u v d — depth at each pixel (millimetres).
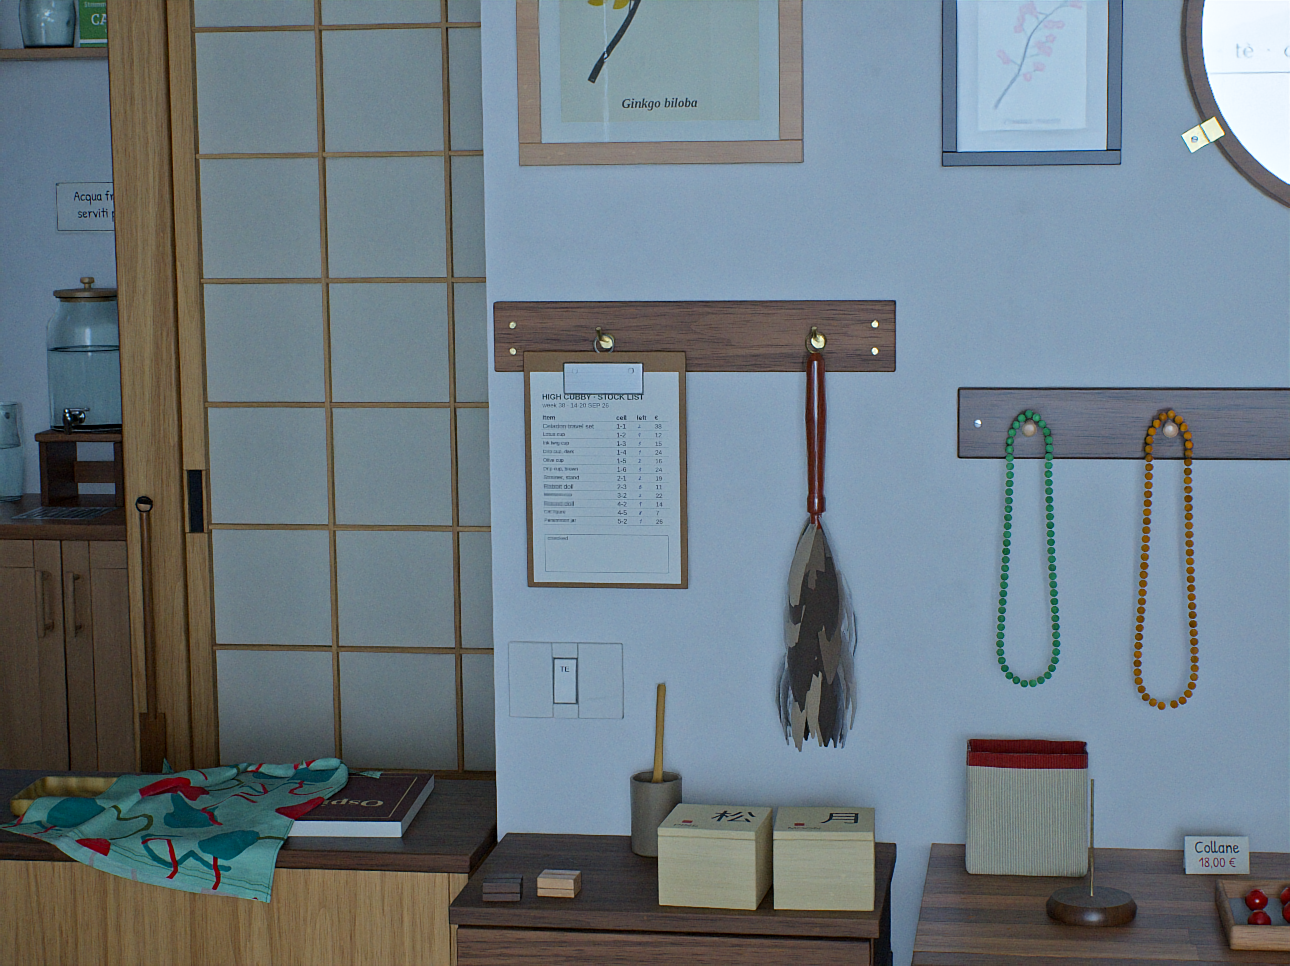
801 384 2640
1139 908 2443
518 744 2731
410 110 3702
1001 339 2605
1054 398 2587
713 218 2632
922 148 2592
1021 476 2619
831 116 2602
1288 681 2606
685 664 2694
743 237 2630
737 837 2448
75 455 5557
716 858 2455
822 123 2604
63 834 2719
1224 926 2365
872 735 2675
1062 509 2617
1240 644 2608
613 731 2715
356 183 3727
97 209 5524
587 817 2730
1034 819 2545
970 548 2636
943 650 2653
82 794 2898
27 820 2797
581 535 2652
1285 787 2620
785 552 2664
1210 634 2611
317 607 3815
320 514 3797
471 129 3693
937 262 2604
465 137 3695
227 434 3802
